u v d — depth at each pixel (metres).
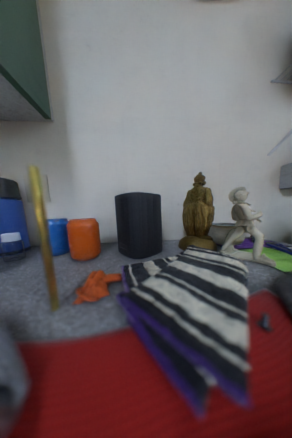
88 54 0.332
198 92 0.365
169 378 0.068
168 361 0.073
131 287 0.134
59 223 0.277
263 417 0.057
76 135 0.355
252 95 0.378
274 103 0.386
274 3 0.350
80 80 0.339
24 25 0.260
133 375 0.072
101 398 0.063
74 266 0.224
